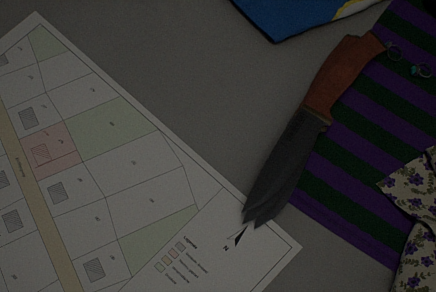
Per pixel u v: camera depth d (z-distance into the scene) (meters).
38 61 0.785
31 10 0.810
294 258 0.701
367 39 0.764
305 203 0.722
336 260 0.700
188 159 0.740
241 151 0.744
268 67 0.783
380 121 0.757
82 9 0.811
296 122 0.731
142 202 0.722
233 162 0.740
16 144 0.747
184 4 0.814
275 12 0.790
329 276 0.694
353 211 0.719
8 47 0.791
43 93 0.770
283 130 0.754
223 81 0.776
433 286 0.654
